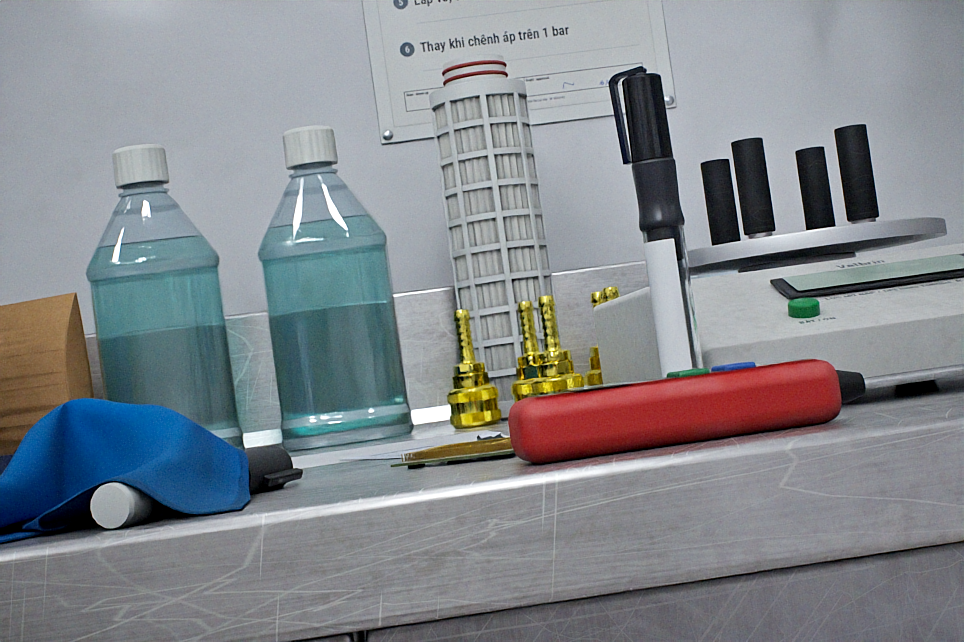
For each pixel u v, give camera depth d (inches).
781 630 20.63
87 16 48.57
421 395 45.77
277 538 19.06
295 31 49.01
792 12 50.16
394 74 49.03
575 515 19.33
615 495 19.37
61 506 19.82
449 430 40.54
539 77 49.35
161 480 20.19
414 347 45.82
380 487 20.73
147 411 22.02
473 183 42.84
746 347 24.77
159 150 40.74
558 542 19.30
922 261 27.73
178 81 48.68
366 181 48.95
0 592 18.80
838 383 21.16
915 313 25.33
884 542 19.59
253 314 45.55
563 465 20.06
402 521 19.17
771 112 49.96
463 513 19.23
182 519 19.77
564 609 20.45
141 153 40.41
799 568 20.72
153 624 18.91
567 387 38.56
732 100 49.89
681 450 19.81
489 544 19.24
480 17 49.31
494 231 42.81
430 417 45.65
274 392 45.47
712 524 19.44
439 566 19.18
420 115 49.03
